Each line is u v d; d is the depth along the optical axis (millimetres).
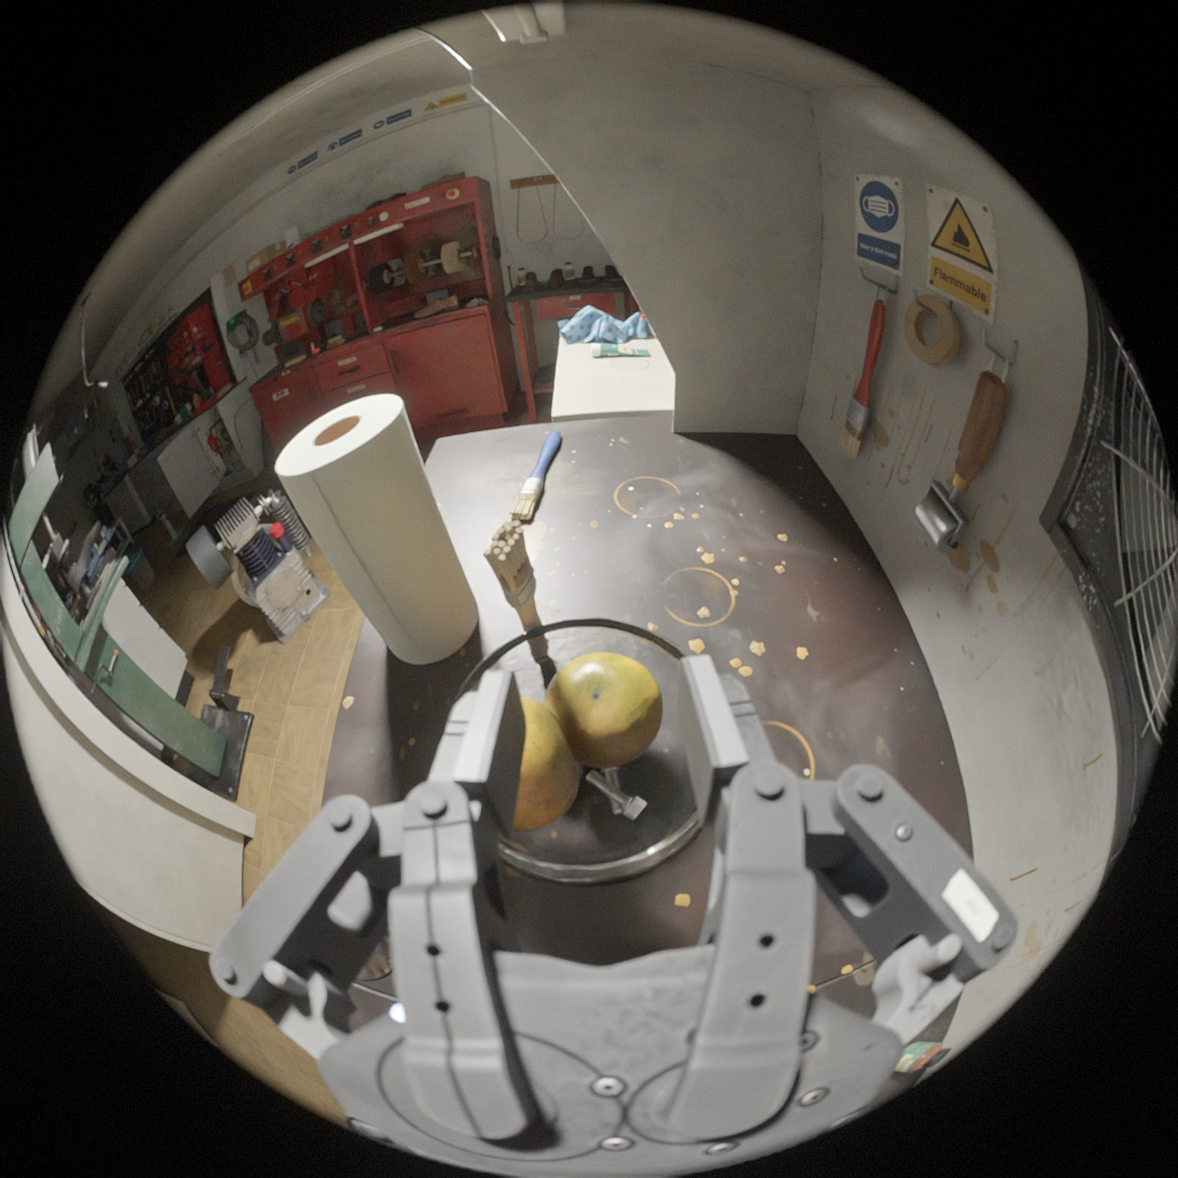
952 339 190
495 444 628
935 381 257
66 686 242
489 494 543
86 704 327
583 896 245
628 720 251
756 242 368
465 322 1839
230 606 1703
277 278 1444
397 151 1161
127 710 623
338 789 298
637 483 534
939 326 219
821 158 222
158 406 2025
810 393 527
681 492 518
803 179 267
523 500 508
